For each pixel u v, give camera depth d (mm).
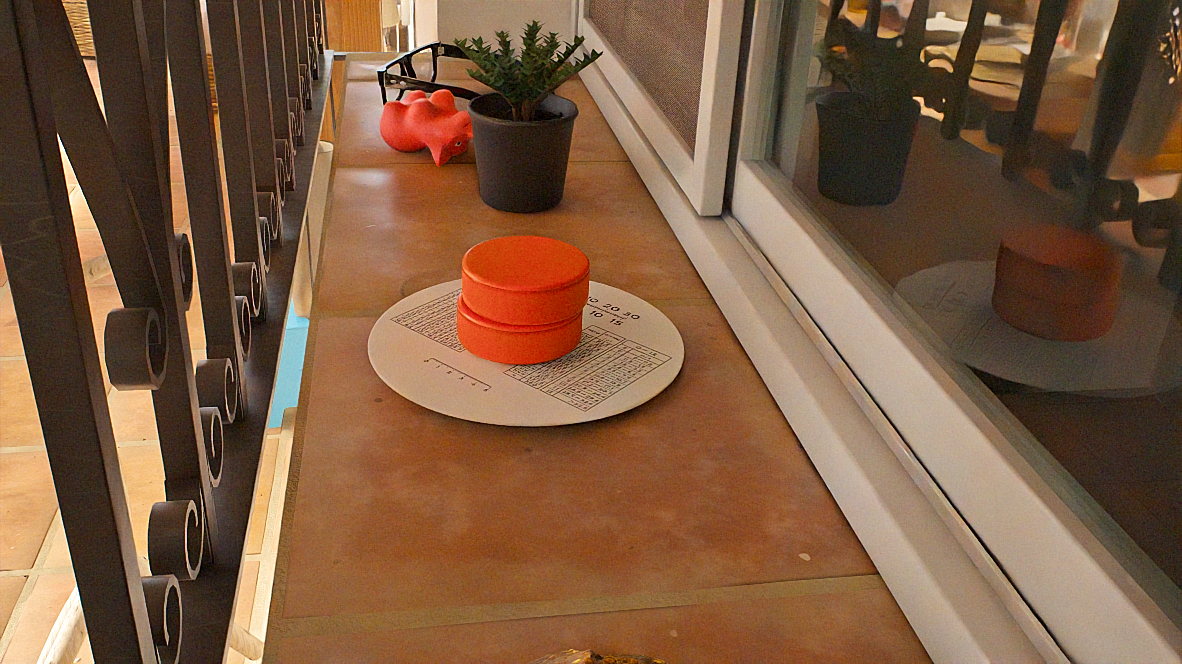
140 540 2084
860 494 504
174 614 433
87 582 351
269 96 788
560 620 456
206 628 472
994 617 419
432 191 902
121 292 427
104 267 1263
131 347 404
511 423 574
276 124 916
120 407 2500
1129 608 360
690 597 473
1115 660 367
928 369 498
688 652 443
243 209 688
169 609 432
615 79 1061
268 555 2063
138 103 405
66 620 1486
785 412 601
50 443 326
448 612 459
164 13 458
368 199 879
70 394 319
